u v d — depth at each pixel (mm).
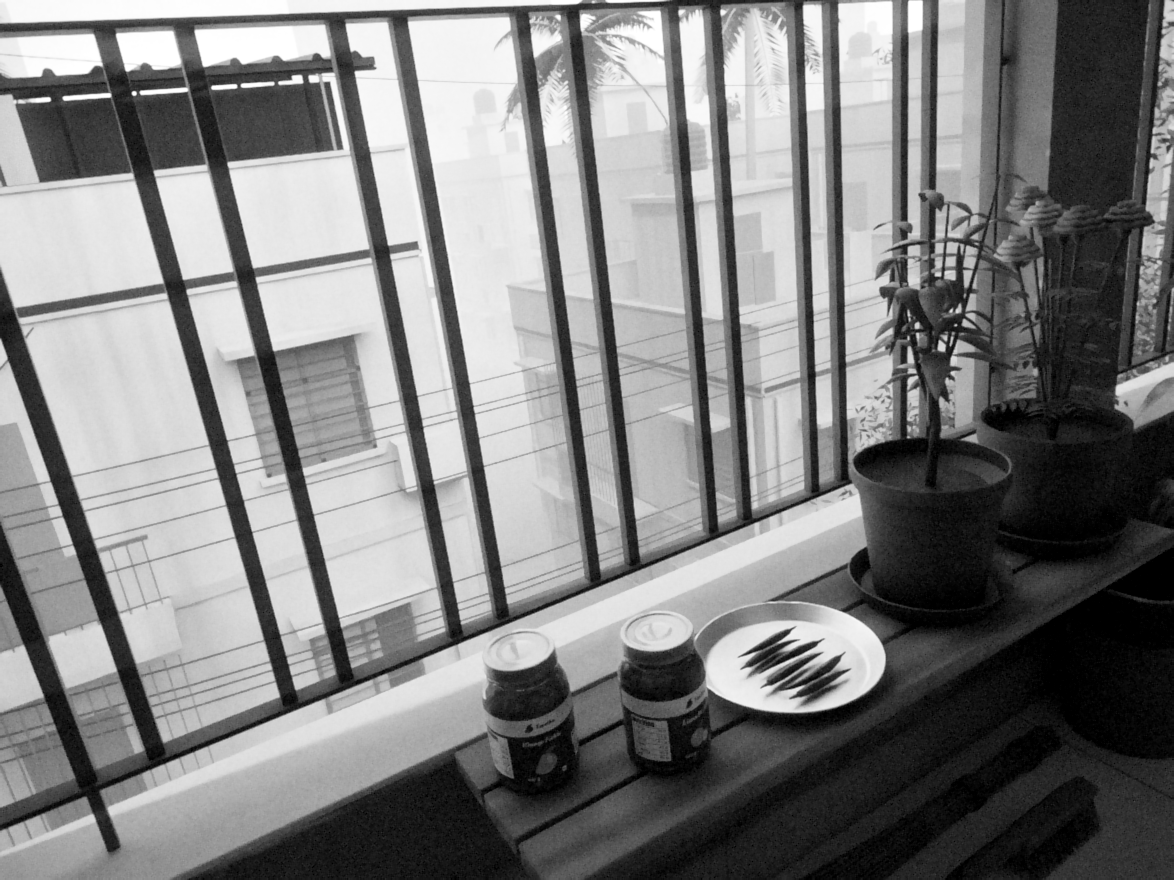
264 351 686
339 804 739
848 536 1089
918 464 958
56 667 663
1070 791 1070
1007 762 1159
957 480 905
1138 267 1334
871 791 1142
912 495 833
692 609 966
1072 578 932
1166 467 1397
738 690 815
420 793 783
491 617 866
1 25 552
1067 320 937
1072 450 924
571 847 657
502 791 725
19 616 637
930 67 1003
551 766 707
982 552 863
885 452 968
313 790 755
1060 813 1039
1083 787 1074
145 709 700
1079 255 1136
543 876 634
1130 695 1156
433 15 691
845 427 1065
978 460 929
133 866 694
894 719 1152
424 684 889
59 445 626
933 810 1094
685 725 700
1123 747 1191
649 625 721
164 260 635
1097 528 1019
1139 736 1173
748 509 1008
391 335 737
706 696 718
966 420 1264
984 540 857
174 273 640
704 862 996
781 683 818
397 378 754
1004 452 971
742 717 781
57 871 699
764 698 799
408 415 762
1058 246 1107
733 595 985
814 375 1016
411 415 763
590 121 790
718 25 839
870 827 1129
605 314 845
